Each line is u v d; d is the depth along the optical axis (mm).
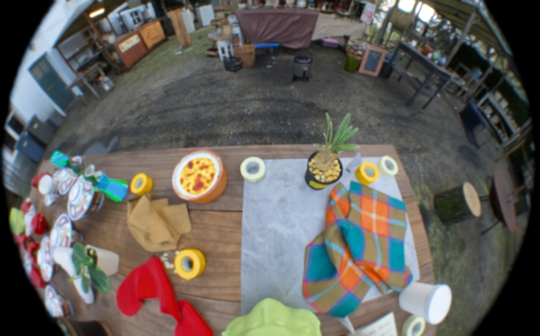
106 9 1942
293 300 196
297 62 1612
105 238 231
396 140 1337
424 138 1368
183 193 258
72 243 166
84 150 1353
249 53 2045
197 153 304
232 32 1997
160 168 335
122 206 278
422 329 109
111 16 2636
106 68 3341
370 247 211
